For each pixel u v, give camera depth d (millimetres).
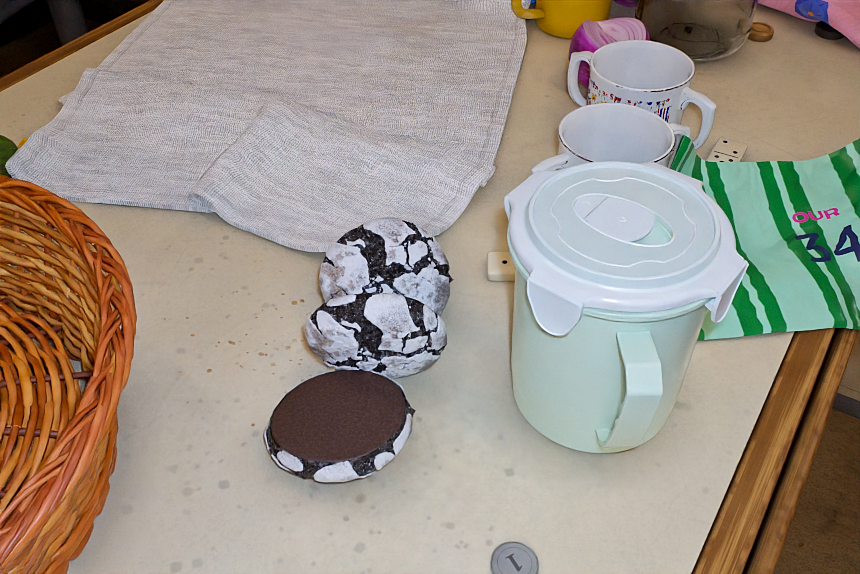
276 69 793
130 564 433
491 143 697
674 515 448
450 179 646
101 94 749
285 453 452
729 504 453
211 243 618
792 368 522
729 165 637
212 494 463
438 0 892
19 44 2445
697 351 533
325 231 614
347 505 456
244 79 782
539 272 398
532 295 402
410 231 526
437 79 776
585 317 402
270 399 510
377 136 687
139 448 486
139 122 720
